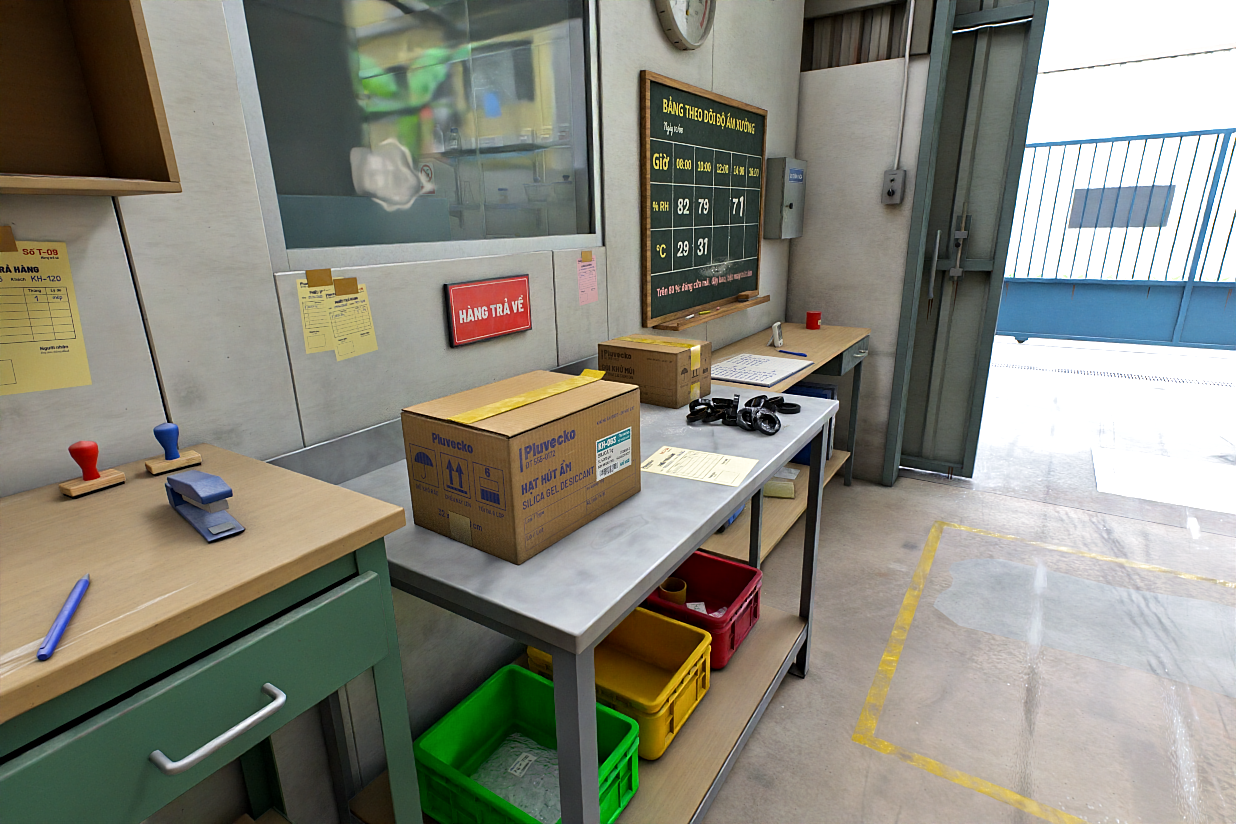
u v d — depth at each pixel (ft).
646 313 6.877
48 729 1.743
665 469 4.156
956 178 9.904
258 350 3.540
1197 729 5.646
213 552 2.228
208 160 3.206
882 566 8.259
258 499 2.647
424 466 3.288
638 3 6.049
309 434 3.864
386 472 4.217
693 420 5.029
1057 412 14.302
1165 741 5.523
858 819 4.849
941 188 10.072
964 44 9.462
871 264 9.967
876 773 5.236
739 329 9.281
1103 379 16.928
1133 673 6.315
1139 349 20.318
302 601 2.861
